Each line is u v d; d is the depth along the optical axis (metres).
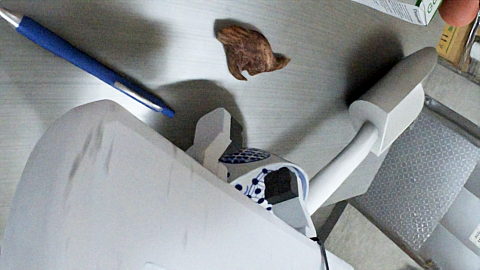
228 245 0.099
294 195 0.181
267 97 0.279
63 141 0.067
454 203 1.855
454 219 1.849
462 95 1.875
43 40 0.147
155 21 0.189
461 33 1.493
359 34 0.303
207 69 0.230
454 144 1.855
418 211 2.075
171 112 0.224
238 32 0.216
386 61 0.358
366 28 0.305
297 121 0.321
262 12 0.228
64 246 0.052
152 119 0.227
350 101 0.357
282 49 0.259
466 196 1.785
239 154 0.238
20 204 0.070
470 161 1.763
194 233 0.089
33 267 0.052
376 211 2.364
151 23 0.188
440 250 1.920
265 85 0.270
